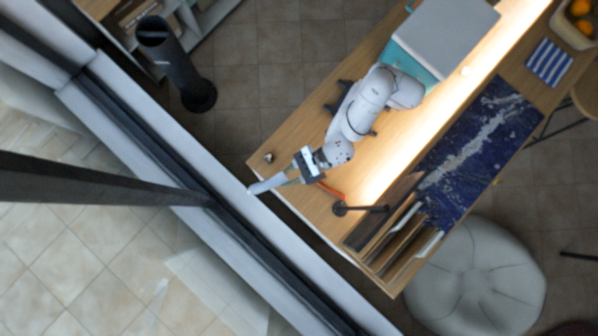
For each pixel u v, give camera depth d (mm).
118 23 1687
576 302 2174
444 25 1146
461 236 2028
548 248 2209
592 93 1555
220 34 2343
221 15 2243
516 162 2266
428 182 1189
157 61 1591
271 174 1342
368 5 2372
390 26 1407
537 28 1253
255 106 2293
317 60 2328
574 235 2219
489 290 1987
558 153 2274
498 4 1385
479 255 1990
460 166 1195
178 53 1605
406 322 2158
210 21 2238
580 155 2274
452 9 1152
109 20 1823
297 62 2326
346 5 2370
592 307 2171
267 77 2314
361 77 1384
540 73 1221
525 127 1211
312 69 2321
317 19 2358
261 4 2367
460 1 1155
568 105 1899
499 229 1966
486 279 1998
